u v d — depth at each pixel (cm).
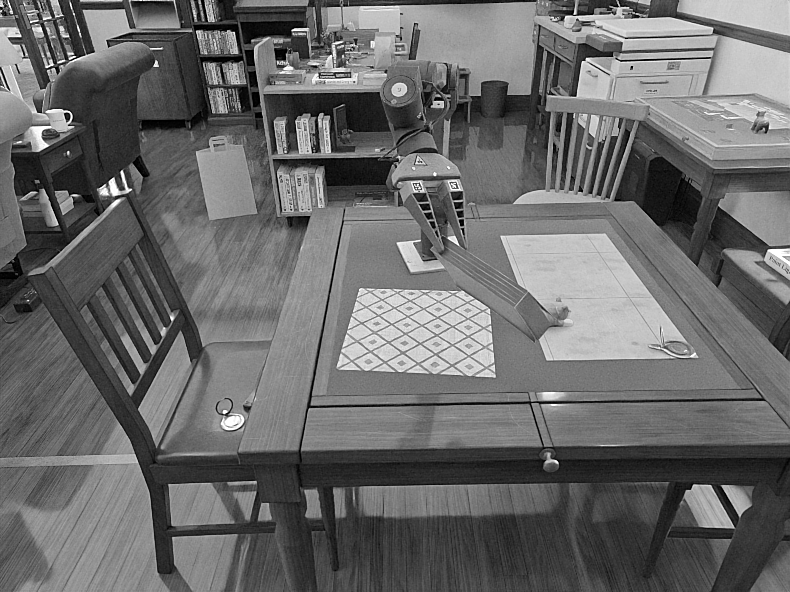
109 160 357.6
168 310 261.5
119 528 163.2
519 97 557.9
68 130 303.0
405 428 89.7
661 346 106.0
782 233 263.3
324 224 157.1
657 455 87.0
